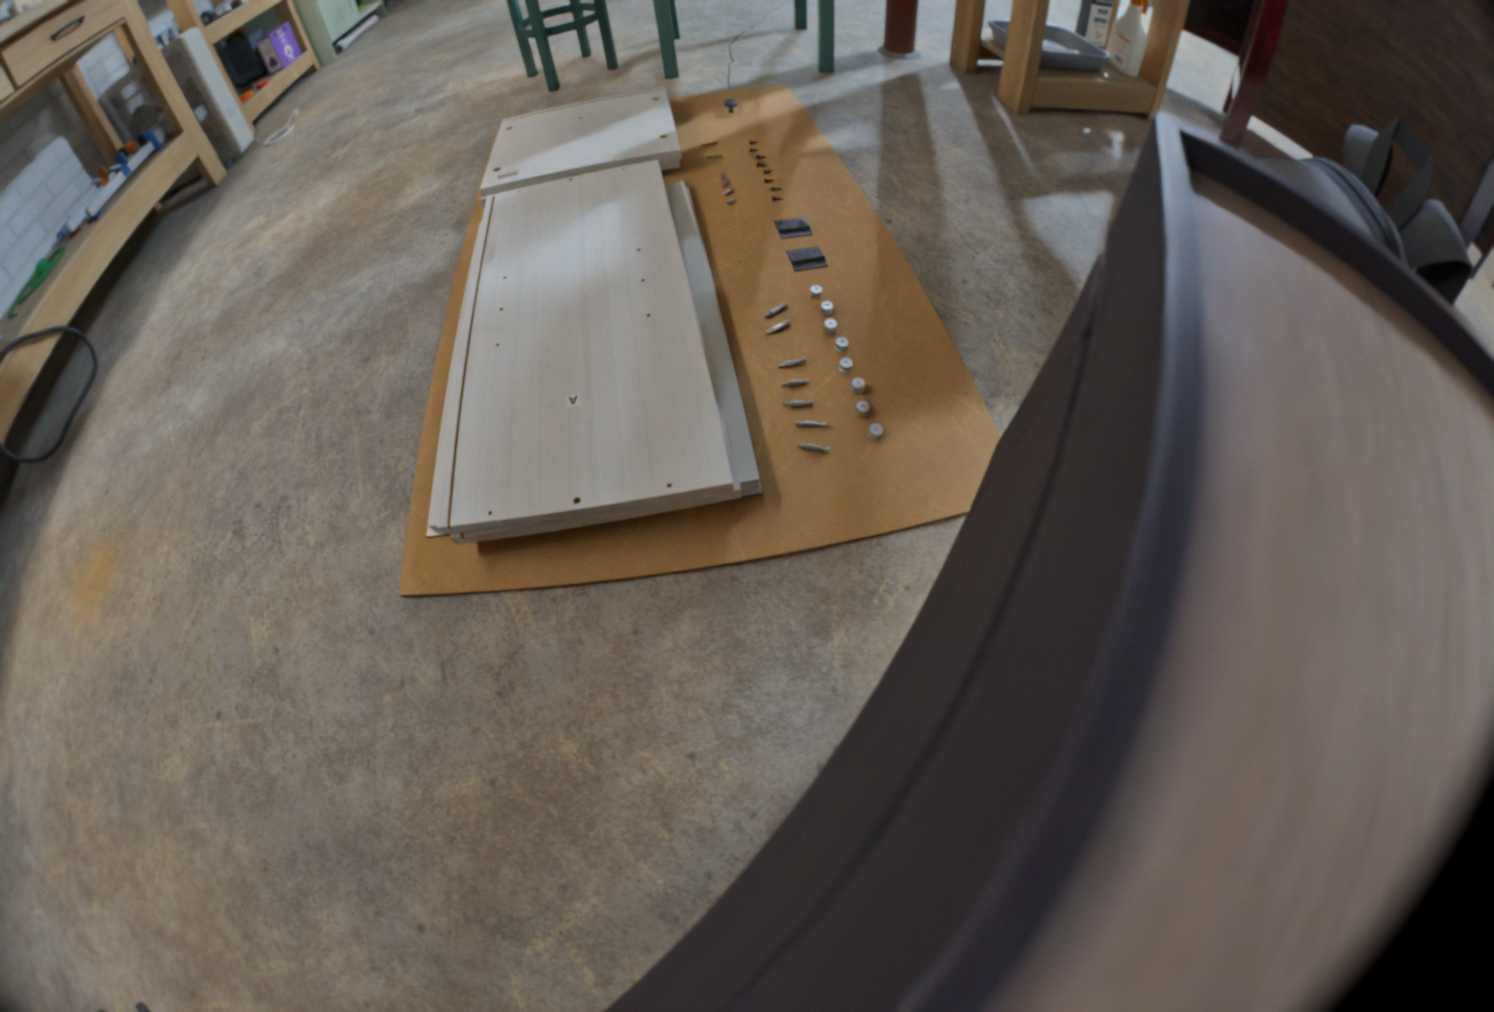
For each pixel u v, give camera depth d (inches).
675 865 13.83
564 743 17.03
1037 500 5.36
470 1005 10.25
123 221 42.52
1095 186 32.51
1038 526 5.10
